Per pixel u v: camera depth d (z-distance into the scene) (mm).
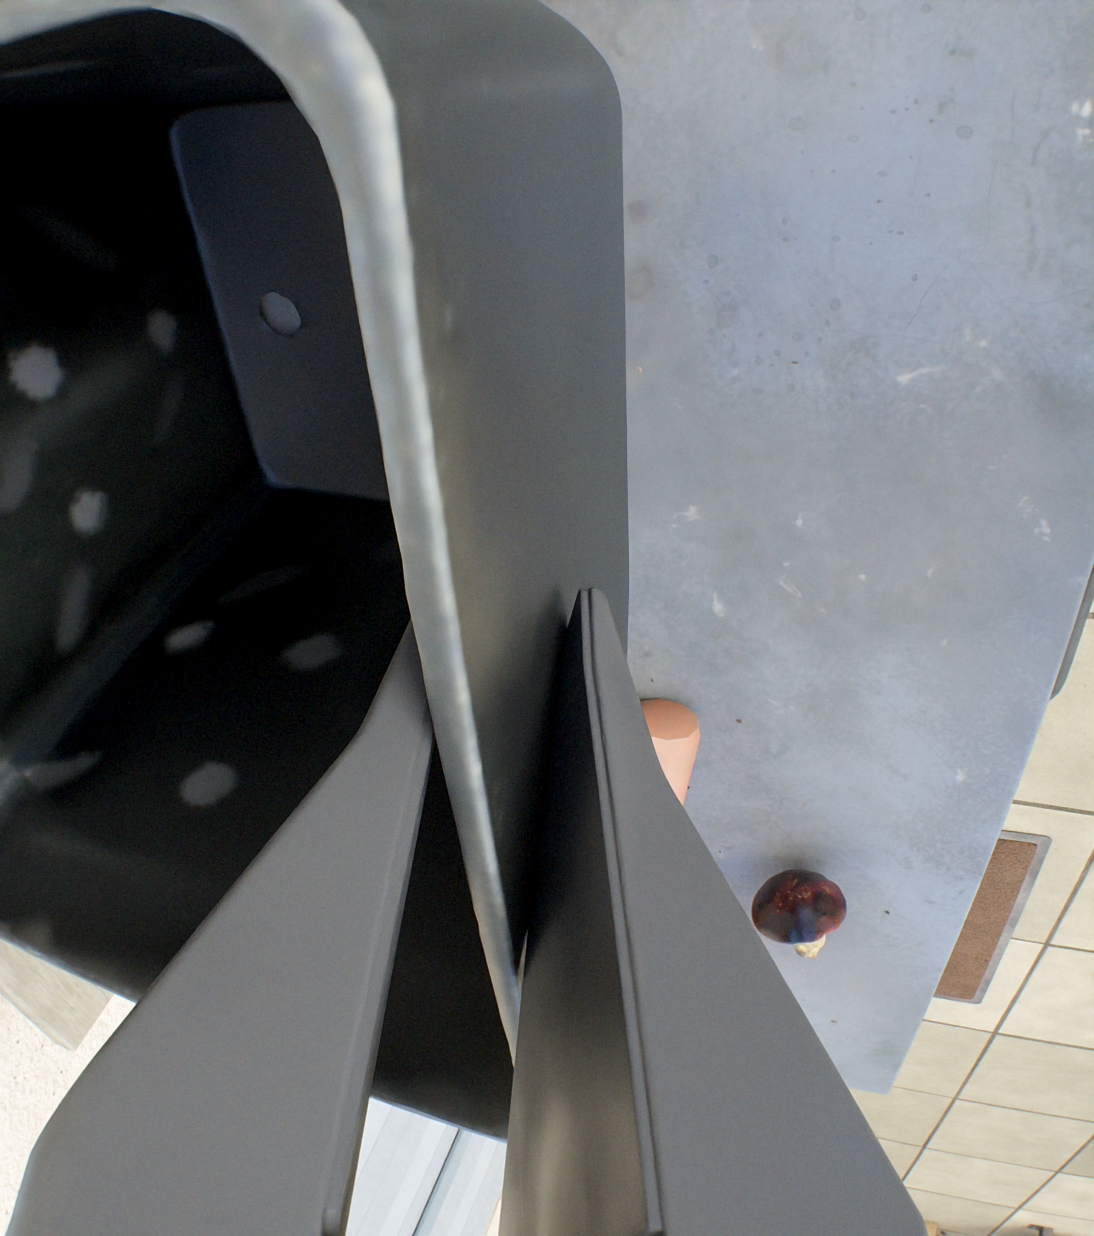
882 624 256
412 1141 1278
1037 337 188
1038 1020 1779
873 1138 62
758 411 226
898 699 272
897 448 219
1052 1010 1738
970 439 210
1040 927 1575
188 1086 56
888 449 220
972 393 202
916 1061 2057
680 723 293
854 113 172
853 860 330
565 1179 78
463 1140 1456
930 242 184
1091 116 154
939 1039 1954
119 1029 58
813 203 188
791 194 188
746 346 216
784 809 324
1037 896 1522
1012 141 164
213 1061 58
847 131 175
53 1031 506
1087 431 197
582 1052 78
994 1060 1942
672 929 73
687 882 77
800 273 199
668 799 84
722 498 247
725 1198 57
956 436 211
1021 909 1555
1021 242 176
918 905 334
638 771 86
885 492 228
